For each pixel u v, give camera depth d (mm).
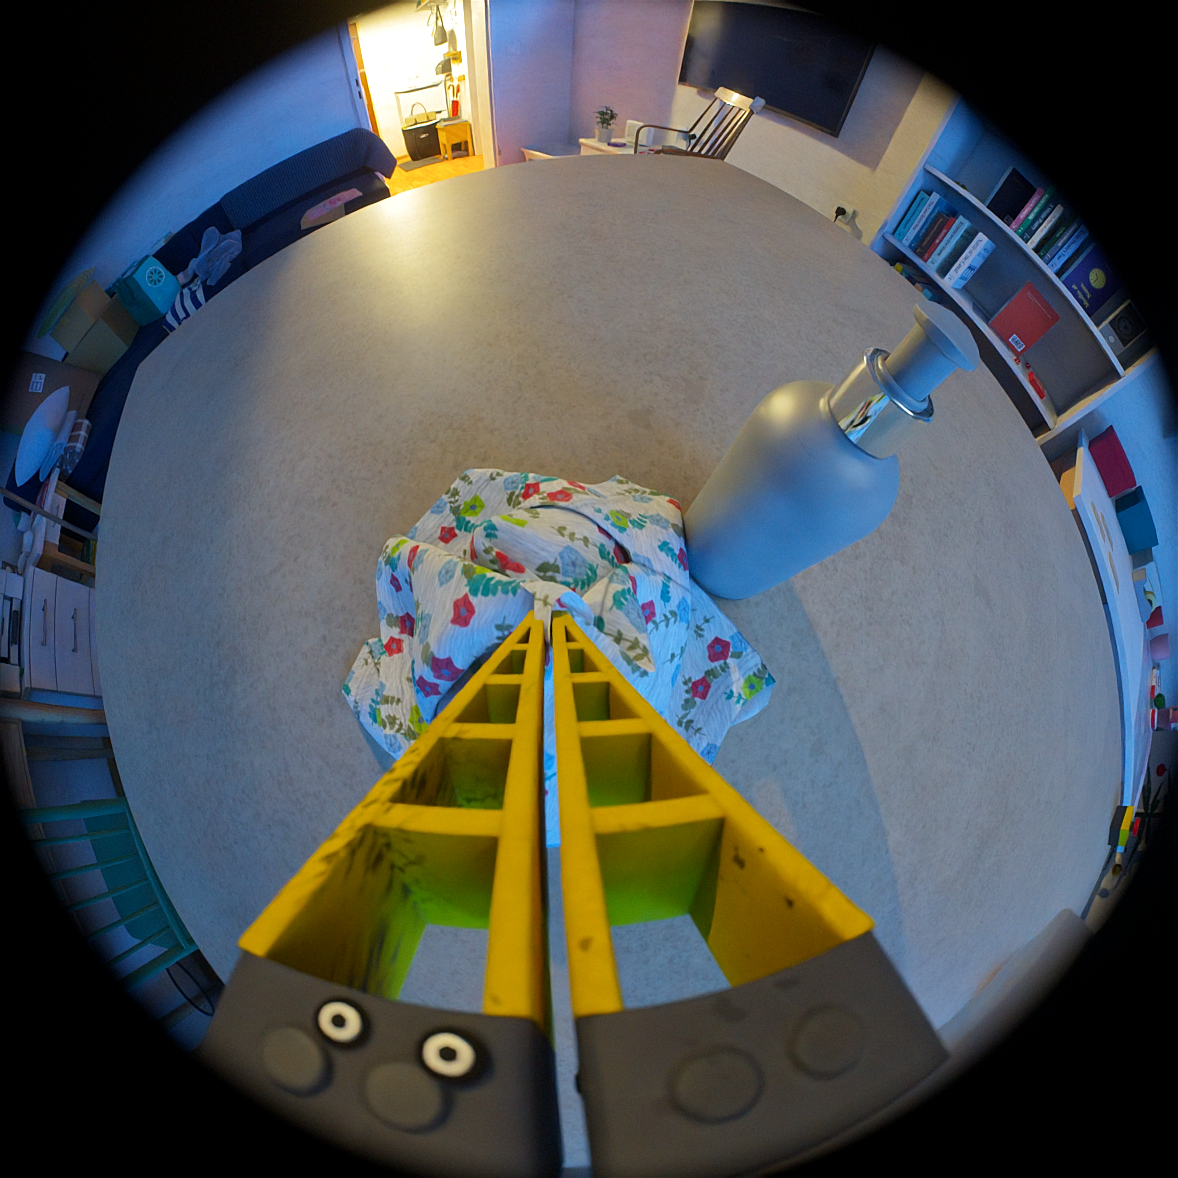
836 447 91
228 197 638
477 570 115
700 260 293
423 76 1111
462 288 261
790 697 191
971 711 192
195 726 160
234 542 194
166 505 197
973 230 358
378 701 166
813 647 199
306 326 249
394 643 183
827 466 93
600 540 148
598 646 110
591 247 287
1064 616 226
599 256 282
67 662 397
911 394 67
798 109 481
